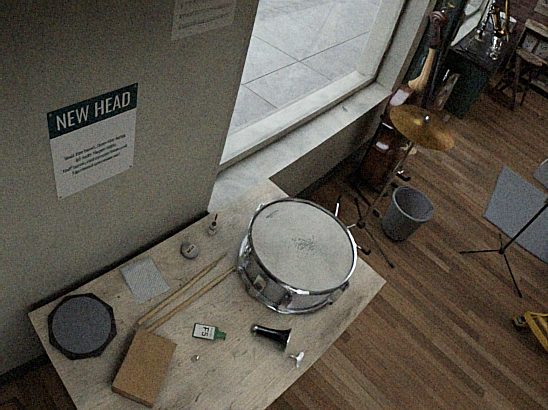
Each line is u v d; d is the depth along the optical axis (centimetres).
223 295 117.2
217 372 96.9
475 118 324.5
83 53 79.7
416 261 200.5
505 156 277.5
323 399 141.7
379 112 253.0
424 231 218.6
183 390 92.7
